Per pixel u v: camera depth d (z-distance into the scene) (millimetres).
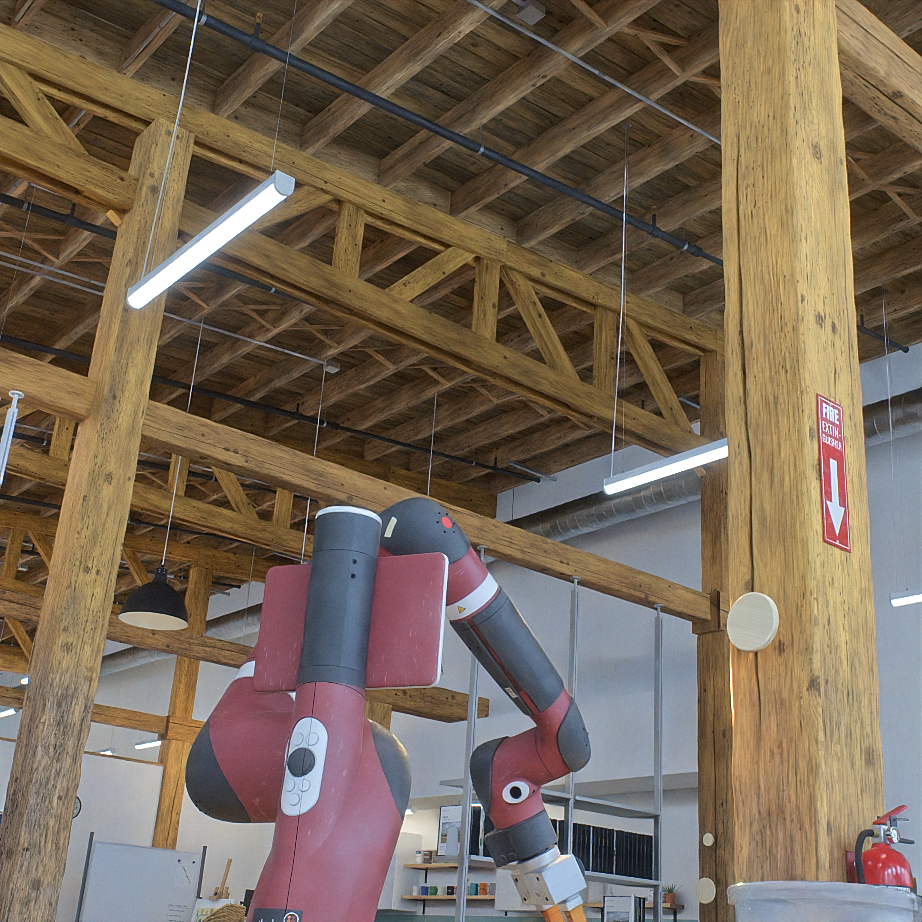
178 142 7089
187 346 11168
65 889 14368
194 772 1518
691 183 8625
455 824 7470
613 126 7983
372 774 1409
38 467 10942
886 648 9950
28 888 5526
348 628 1447
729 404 2991
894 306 10084
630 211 8977
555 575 8501
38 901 5534
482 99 7541
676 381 11802
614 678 12176
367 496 7492
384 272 9848
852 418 2924
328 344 10828
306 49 7252
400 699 12761
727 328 3074
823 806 2481
